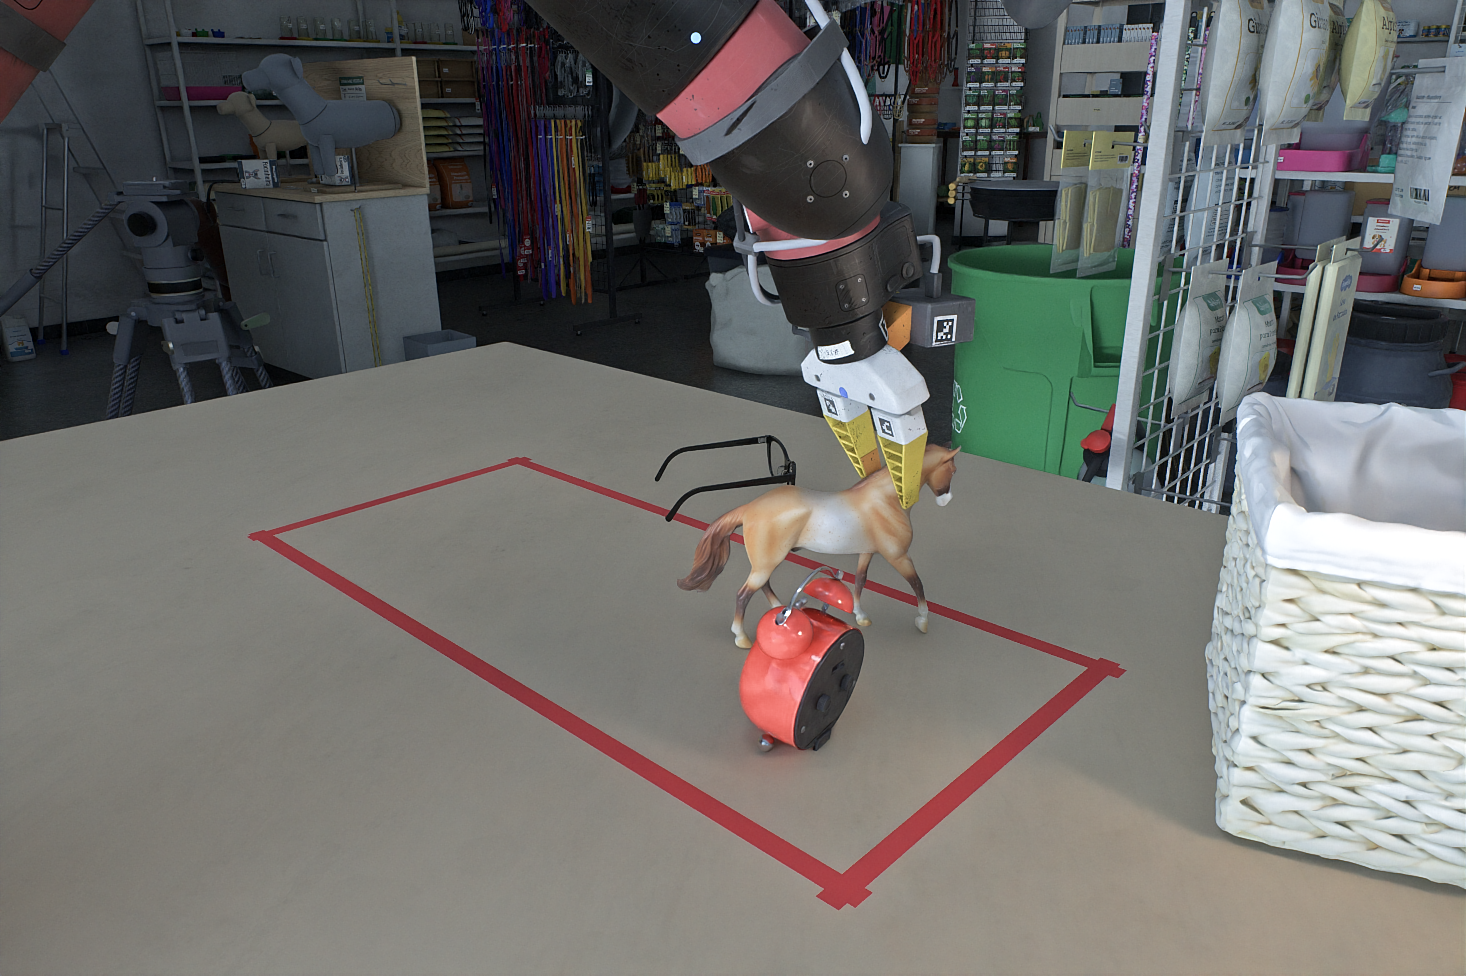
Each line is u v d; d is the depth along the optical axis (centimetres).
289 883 59.0
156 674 80.8
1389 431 71.9
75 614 90.5
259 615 90.0
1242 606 64.2
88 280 574.6
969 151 814.8
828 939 54.7
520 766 69.2
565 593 93.4
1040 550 101.1
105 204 203.1
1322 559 53.1
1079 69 738.8
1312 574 54.0
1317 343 147.0
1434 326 285.3
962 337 77.6
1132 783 66.8
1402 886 57.9
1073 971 52.5
